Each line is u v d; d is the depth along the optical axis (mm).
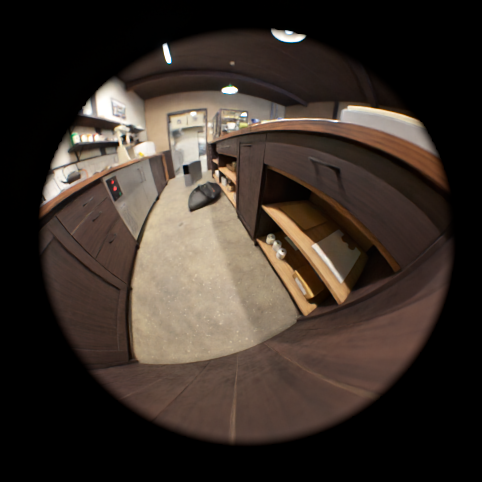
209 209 1332
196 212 1280
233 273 779
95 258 237
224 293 669
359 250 457
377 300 114
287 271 699
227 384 109
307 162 275
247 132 463
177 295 605
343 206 219
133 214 754
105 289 252
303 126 195
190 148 5036
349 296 262
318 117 1346
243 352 366
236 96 1399
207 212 1285
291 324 524
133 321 361
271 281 748
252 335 482
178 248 888
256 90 1164
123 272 474
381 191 106
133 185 727
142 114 742
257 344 440
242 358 285
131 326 328
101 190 284
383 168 82
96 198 249
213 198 1461
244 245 967
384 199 105
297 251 822
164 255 817
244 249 938
